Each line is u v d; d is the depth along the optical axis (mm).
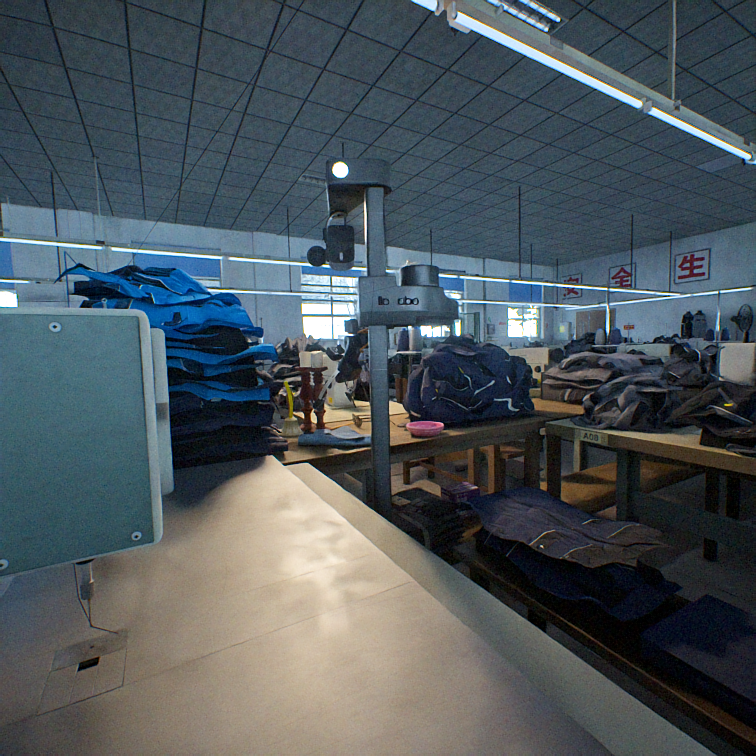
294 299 10738
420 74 4437
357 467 1191
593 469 2339
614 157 6551
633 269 13029
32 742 256
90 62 4141
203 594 413
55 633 360
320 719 269
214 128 5399
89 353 298
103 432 304
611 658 762
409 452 1279
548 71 4447
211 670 313
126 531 315
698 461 1061
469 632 348
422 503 1541
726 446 1005
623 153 6422
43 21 3605
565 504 1135
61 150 5890
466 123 5434
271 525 574
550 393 2039
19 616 385
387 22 3723
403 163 6570
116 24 3673
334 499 776
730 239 10826
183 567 466
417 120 5333
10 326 276
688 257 11678
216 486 747
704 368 2419
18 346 279
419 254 12608
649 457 2547
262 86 4571
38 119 5111
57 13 3527
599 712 312
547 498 1150
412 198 8130
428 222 9730
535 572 946
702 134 2311
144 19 3627
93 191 7377
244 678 305
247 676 307
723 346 1182
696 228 10864
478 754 244
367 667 312
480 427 1426
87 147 5820
